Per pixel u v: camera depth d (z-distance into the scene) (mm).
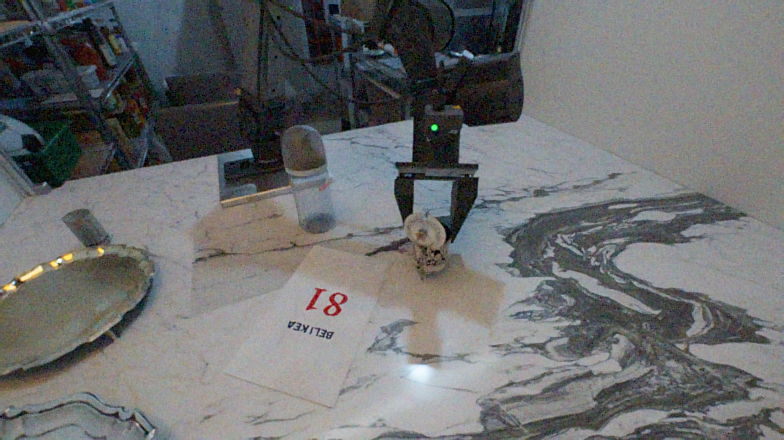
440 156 387
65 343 362
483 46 3273
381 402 328
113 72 1675
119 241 525
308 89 3391
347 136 851
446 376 349
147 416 319
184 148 1597
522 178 677
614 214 577
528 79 929
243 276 464
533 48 886
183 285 451
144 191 644
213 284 452
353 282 453
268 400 330
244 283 453
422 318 407
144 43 3127
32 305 404
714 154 593
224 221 566
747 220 561
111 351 373
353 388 339
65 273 446
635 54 665
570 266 477
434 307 420
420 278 457
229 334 390
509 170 704
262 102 551
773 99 508
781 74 494
